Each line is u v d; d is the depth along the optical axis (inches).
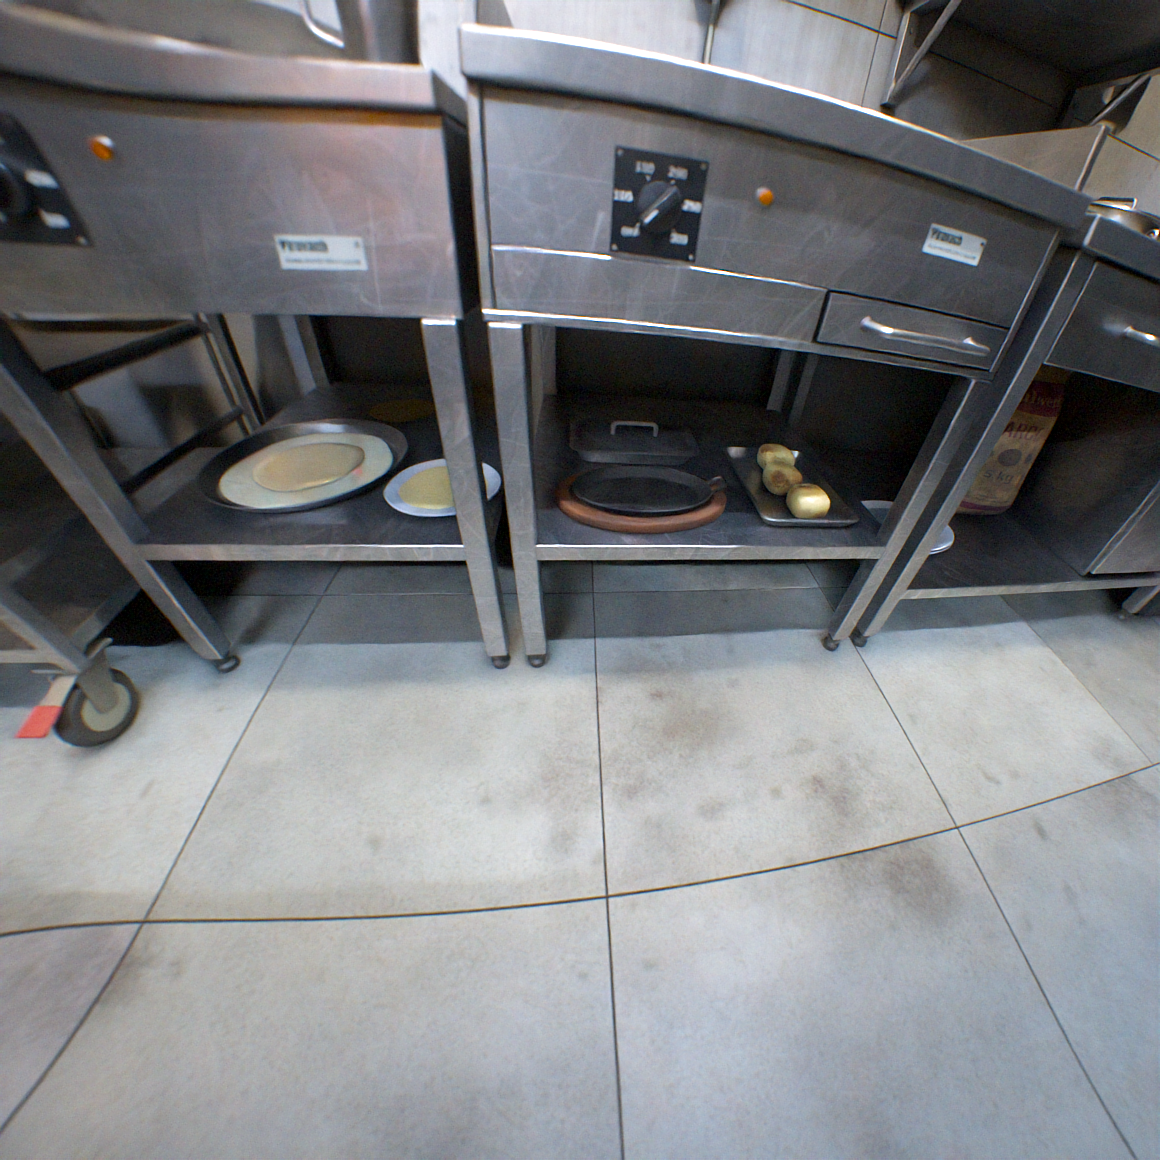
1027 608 45.78
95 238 12.98
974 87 33.26
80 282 13.65
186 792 21.84
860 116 14.02
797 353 48.15
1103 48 28.10
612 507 27.05
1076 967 19.92
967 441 26.27
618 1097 15.50
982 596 46.49
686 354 46.51
